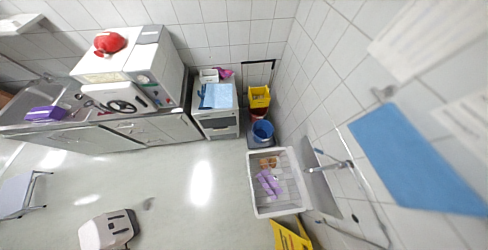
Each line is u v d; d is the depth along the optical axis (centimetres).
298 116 118.6
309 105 100.1
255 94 164.4
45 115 96.0
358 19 57.1
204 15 97.3
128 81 76.3
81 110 107.8
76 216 142.3
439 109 37.6
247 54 131.1
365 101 58.1
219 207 146.5
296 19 104.6
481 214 28.9
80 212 144.1
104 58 76.0
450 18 34.1
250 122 187.2
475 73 31.6
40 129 107.4
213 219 141.0
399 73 45.4
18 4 79.9
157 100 94.2
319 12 79.2
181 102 111.6
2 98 116.7
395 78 46.8
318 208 102.4
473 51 31.5
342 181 76.3
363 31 55.6
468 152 33.7
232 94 126.6
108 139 135.5
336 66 71.4
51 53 106.7
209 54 125.5
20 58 107.0
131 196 152.0
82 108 109.1
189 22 100.1
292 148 136.2
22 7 81.3
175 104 102.7
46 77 120.5
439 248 40.8
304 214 129.1
